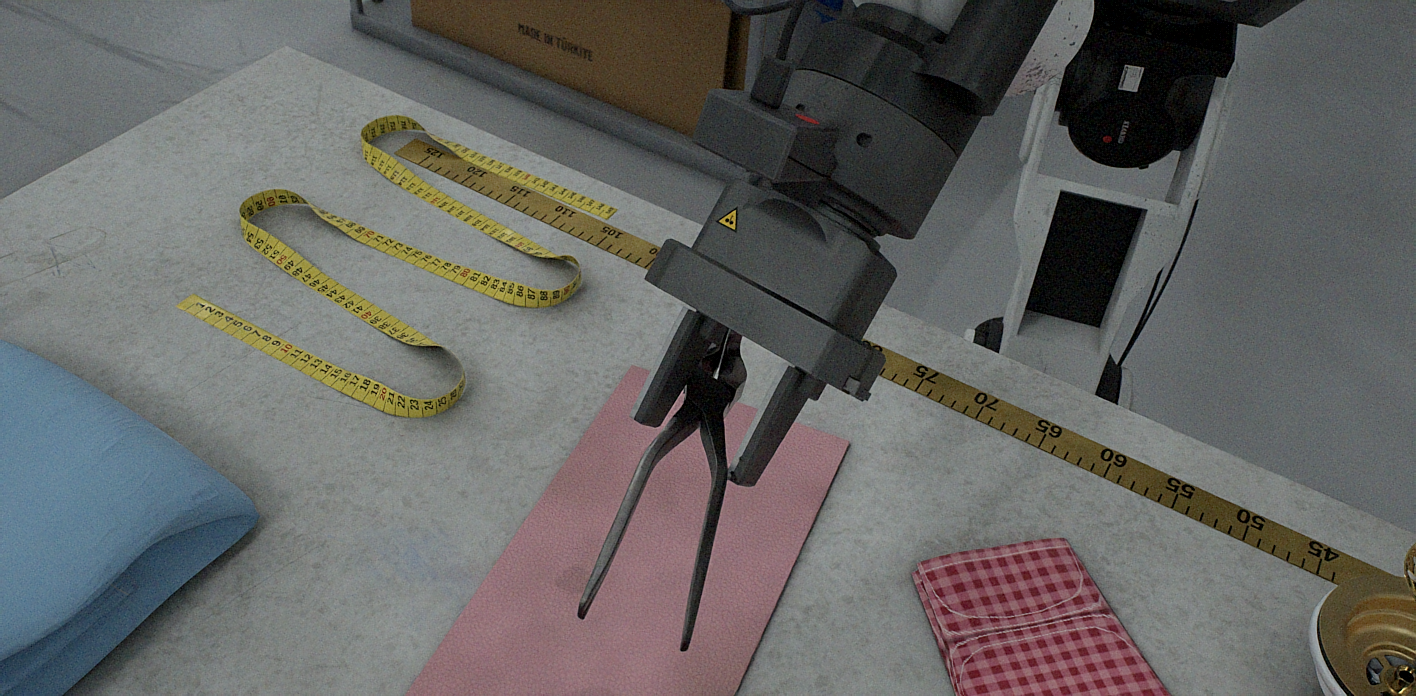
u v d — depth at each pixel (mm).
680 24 2430
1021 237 1141
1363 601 696
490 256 975
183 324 896
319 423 832
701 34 2415
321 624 716
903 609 749
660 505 792
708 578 752
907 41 507
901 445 850
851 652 724
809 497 805
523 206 1025
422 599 733
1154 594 769
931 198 531
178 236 970
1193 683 723
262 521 768
